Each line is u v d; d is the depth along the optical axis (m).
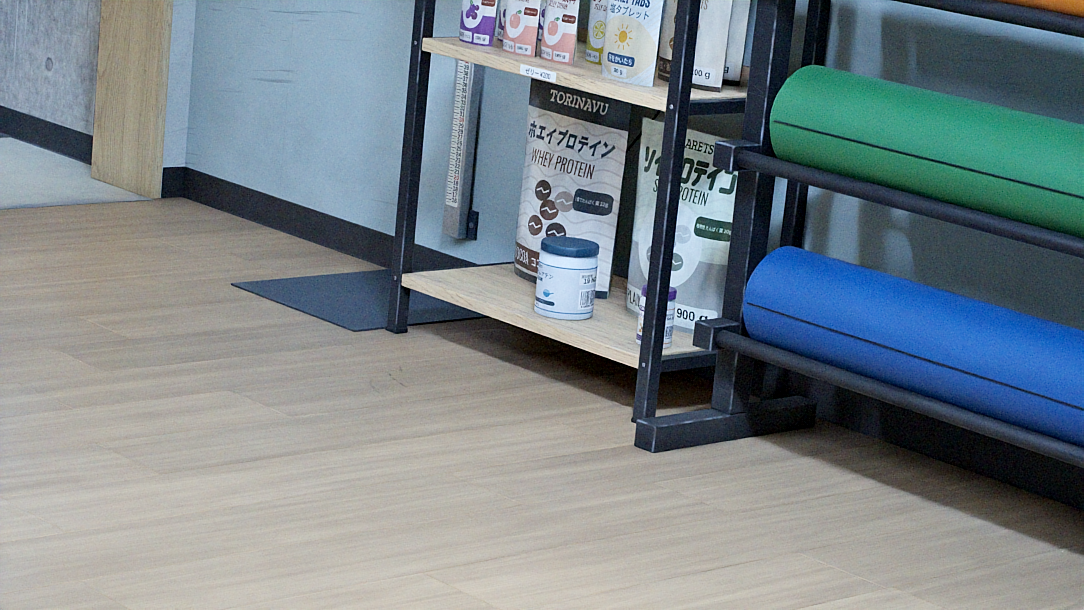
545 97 4.379
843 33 4.014
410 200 4.326
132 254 4.755
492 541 3.362
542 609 3.132
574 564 3.305
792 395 4.144
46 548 3.171
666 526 3.493
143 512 3.339
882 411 4.013
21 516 3.278
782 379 4.146
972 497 3.764
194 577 3.123
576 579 3.250
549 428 3.902
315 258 4.868
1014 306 3.819
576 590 3.210
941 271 3.912
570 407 4.027
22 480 3.418
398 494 3.517
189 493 3.433
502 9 4.307
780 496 3.677
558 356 4.328
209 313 4.383
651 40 3.960
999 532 3.610
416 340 4.341
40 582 3.055
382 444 3.737
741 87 4.060
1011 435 3.479
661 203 3.896
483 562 3.278
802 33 4.074
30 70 5.681
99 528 3.262
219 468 3.552
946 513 3.674
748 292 3.795
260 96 5.092
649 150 4.198
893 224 3.972
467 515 3.457
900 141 3.569
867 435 4.033
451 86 4.682
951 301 3.592
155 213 5.120
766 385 4.150
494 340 4.392
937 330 3.561
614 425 3.952
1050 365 3.428
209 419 3.775
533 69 4.078
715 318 3.900
